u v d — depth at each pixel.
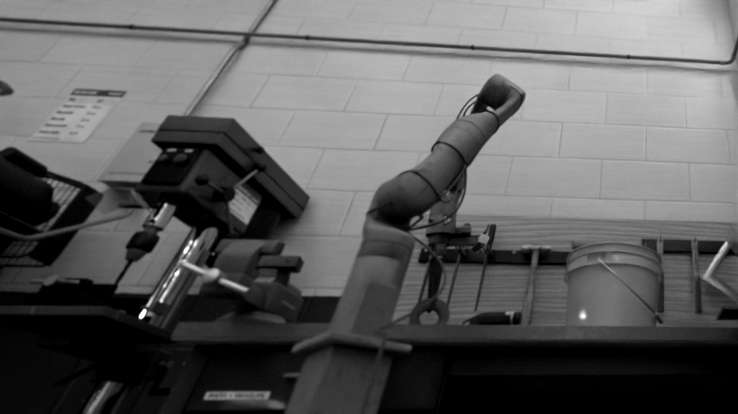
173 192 1.461
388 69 2.480
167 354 1.417
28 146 2.045
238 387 1.086
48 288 1.209
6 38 2.357
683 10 2.983
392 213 1.003
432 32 2.663
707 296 1.936
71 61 2.316
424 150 2.223
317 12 2.665
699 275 1.926
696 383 1.620
